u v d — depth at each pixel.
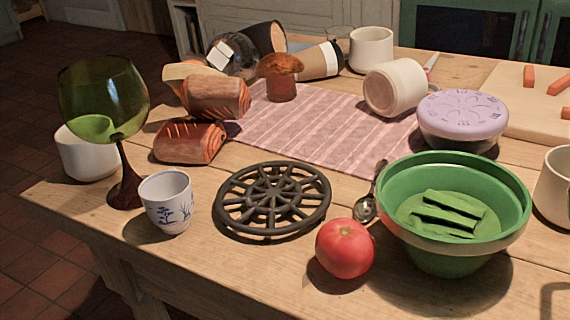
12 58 3.816
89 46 3.898
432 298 0.491
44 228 2.053
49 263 1.876
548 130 0.685
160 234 0.605
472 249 0.438
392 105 0.744
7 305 1.718
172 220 0.576
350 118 0.795
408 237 0.458
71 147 0.674
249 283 0.528
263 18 2.630
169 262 0.568
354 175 0.667
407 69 0.747
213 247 0.578
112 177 0.719
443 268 0.484
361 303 0.493
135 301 0.788
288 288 0.517
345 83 0.913
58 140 0.701
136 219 0.634
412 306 0.485
